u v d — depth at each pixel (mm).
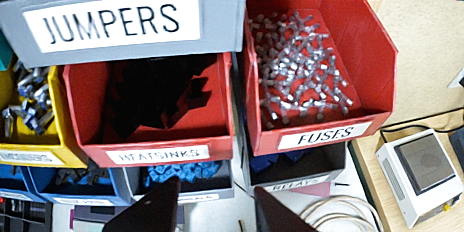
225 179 298
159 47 108
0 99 162
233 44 118
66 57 96
